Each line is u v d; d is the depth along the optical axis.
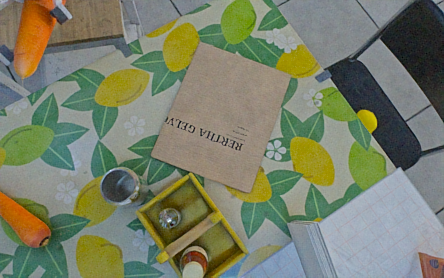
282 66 0.734
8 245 0.623
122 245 0.635
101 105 0.692
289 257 0.646
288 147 0.695
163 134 0.681
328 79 0.734
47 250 0.625
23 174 0.653
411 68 0.873
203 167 0.672
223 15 0.754
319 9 1.631
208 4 0.758
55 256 0.624
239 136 0.690
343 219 0.668
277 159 0.688
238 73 0.719
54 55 1.237
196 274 0.463
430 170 1.483
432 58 0.810
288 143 0.697
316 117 0.713
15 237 0.627
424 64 0.836
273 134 0.699
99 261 0.626
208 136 0.686
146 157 0.674
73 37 0.828
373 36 0.951
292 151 0.693
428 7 0.754
